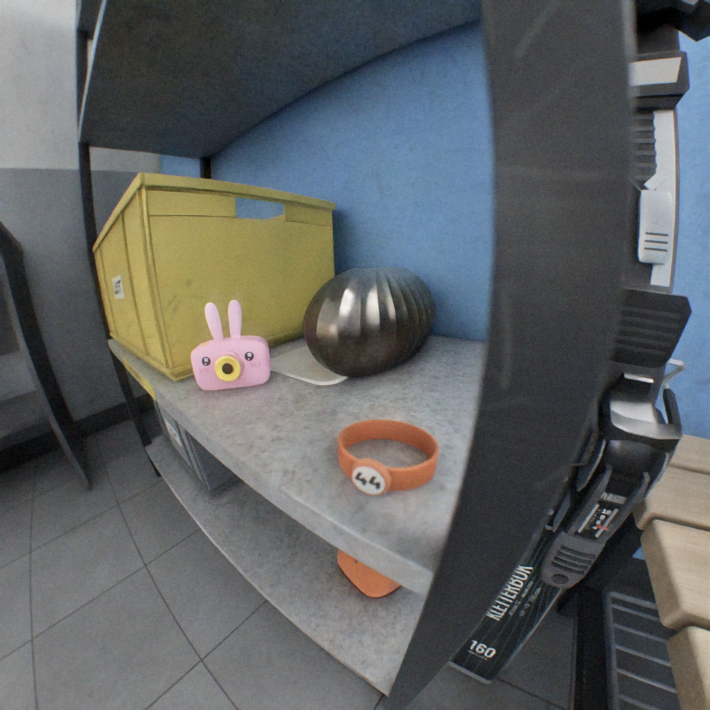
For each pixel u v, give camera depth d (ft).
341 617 1.104
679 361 0.438
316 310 0.889
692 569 0.329
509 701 0.818
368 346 0.900
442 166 1.326
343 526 0.432
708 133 0.541
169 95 1.292
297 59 1.191
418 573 0.351
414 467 0.481
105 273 1.654
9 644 0.803
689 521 0.439
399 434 0.658
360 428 0.657
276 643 1.226
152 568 1.611
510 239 0.169
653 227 0.429
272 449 0.648
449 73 1.083
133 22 0.684
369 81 1.347
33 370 1.775
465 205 1.335
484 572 0.266
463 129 1.179
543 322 0.172
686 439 0.721
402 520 0.436
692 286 0.768
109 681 0.831
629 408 0.457
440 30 0.946
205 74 1.183
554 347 0.172
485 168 1.198
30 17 1.358
